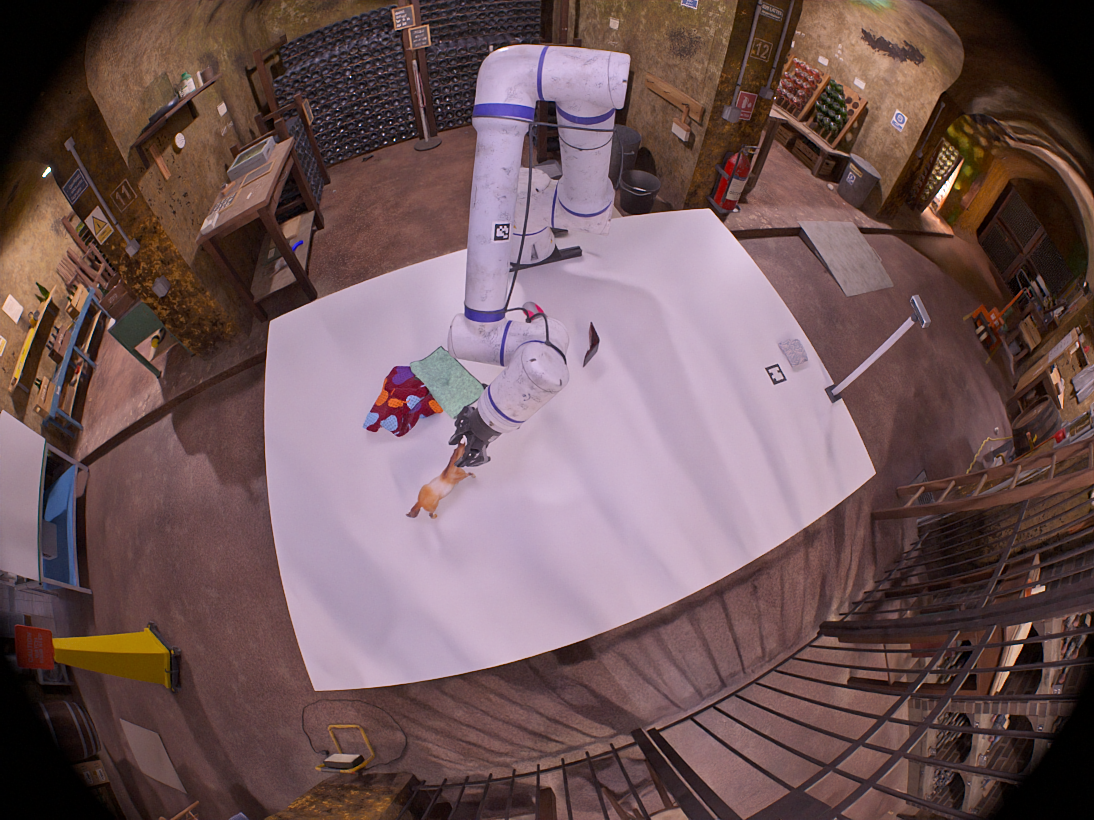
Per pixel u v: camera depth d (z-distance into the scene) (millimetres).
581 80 486
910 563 1535
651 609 878
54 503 1057
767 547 940
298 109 1895
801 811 337
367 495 978
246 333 1956
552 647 836
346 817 614
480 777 1144
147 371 1874
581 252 1330
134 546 1369
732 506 992
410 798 892
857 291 2426
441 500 984
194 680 1084
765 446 1067
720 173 2045
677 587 902
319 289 2138
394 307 1241
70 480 1219
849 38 1671
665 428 1084
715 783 1093
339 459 1016
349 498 971
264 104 1995
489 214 657
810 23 1974
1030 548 619
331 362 1148
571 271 1317
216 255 1436
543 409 1099
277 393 1097
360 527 940
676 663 1422
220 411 1854
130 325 1351
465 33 2384
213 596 1376
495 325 794
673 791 688
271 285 1911
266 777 890
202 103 1052
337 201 2553
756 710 1277
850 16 1354
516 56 468
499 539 949
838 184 3122
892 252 2803
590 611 877
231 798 673
